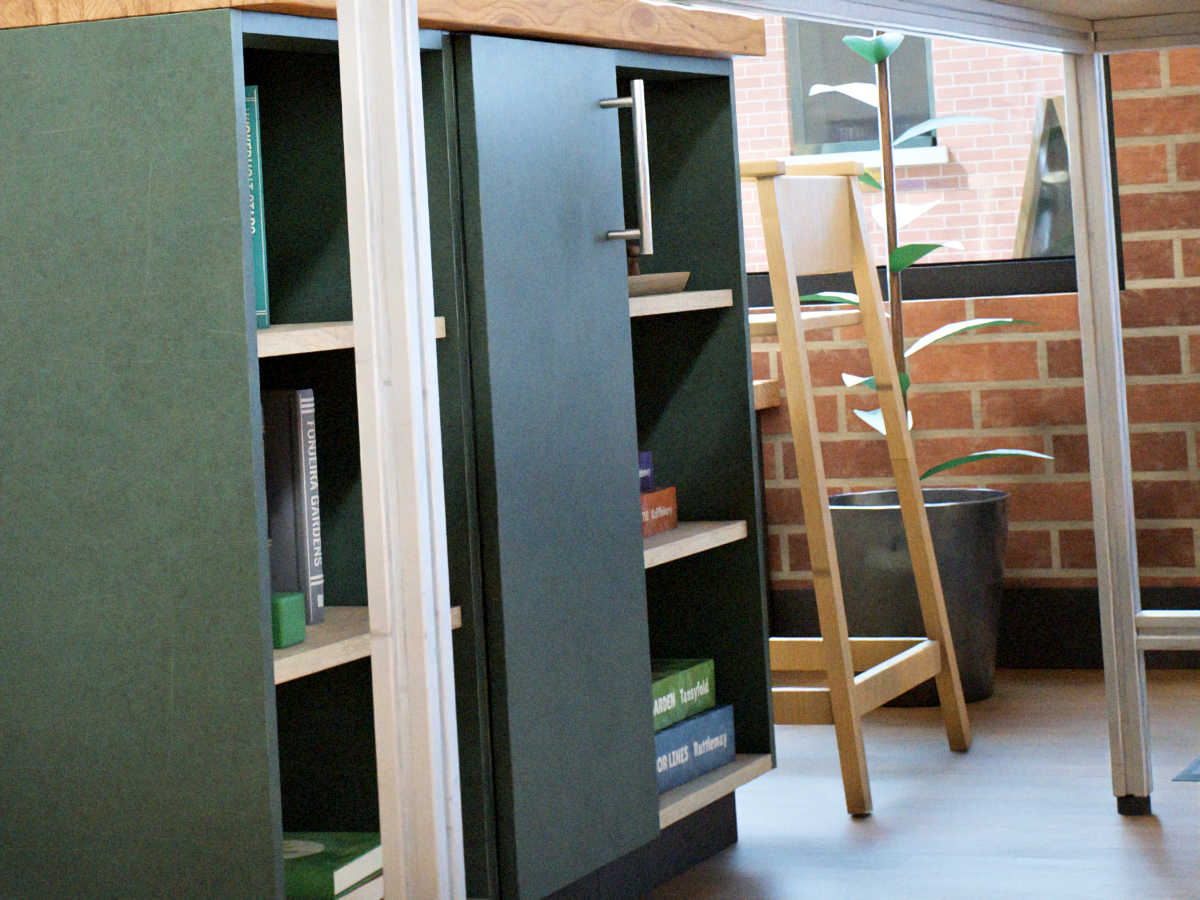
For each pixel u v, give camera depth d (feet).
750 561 11.537
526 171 9.665
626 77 11.367
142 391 8.211
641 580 10.266
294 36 8.465
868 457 16.077
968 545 14.560
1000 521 14.704
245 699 8.048
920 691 14.569
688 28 10.893
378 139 6.393
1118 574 11.698
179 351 8.169
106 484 8.246
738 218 11.611
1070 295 15.672
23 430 8.359
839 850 11.286
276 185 9.549
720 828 11.409
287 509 8.981
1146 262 15.519
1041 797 12.111
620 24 10.305
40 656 8.310
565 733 9.597
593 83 10.226
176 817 8.119
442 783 6.290
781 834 11.652
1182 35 11.668
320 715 9.416
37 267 8.361
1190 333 15.415
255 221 8.947
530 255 9.642
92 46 8.316
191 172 8.175
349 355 9.422
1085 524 15.596
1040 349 15.725
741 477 11.564
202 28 8.178
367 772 9.344
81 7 8.333
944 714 13.326
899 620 14.556
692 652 11.618
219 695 8.080
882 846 11.316
